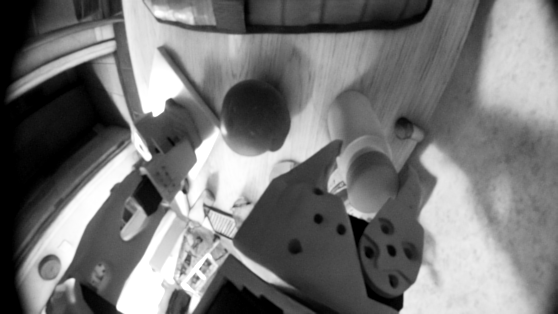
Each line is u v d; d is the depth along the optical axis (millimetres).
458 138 115
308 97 170
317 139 197
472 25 86
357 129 104
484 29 71
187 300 2738
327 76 153
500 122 64
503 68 57
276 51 149
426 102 135
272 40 143
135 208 2101
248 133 132
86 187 663
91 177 727
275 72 162
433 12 88
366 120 108
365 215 172
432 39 101
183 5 114
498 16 51
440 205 129
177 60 169
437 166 144
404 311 134
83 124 1102
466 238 87
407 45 114
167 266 1677
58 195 440
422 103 138
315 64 149
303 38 137
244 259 51
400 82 135
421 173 171
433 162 152
